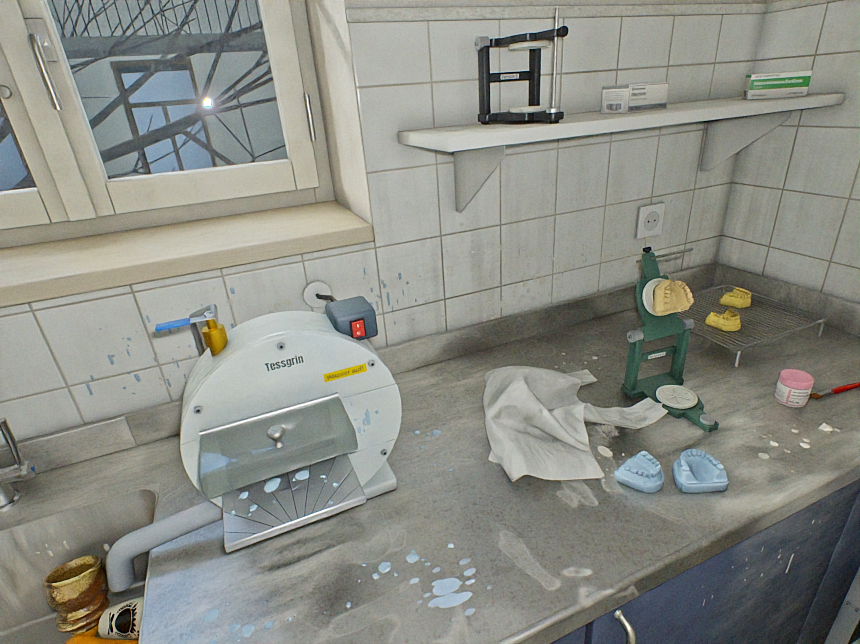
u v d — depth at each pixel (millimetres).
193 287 894
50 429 888
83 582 779
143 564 892
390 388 707
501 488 781
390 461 857
